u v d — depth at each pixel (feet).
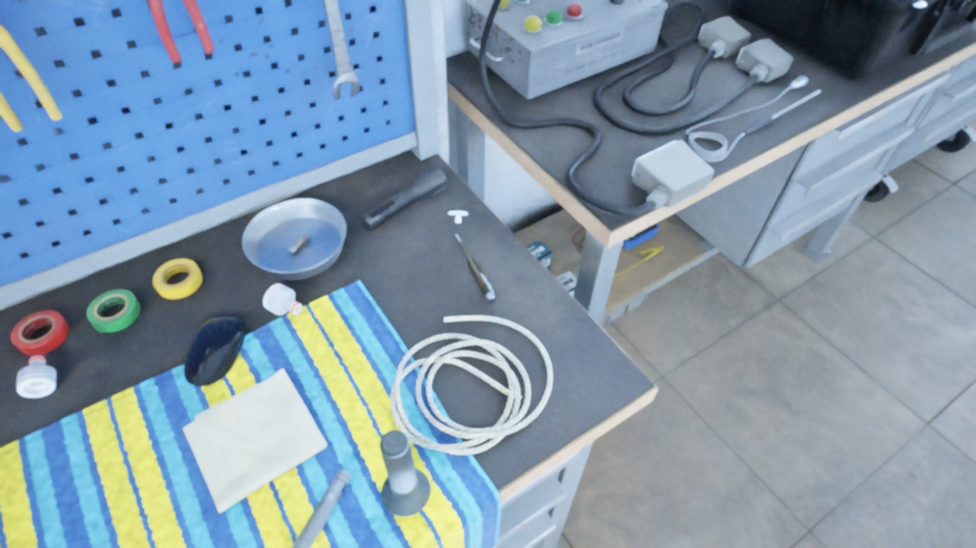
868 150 4.935
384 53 2.943
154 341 2.689
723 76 4.135
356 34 2.793
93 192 2.584
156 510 2.209
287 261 2.950
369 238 3.111
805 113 3.876
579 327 2.777
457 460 2.350
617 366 2.648
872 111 4.389
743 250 5.391
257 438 2.377
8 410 2.465
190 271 2.874
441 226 3.175
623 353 2.691
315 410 2.474
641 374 2.624
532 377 2.605
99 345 2.671
